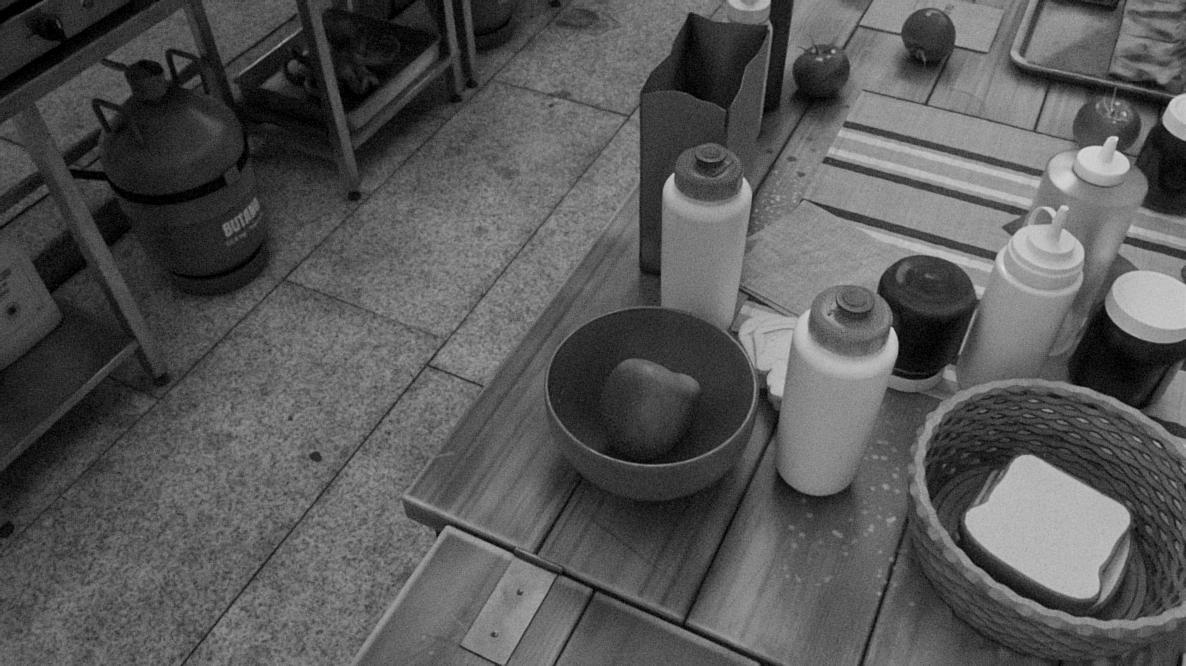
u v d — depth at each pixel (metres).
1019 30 1.332
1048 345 0.854
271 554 1.826
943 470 0.843
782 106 1.256
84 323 2.024
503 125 2.766
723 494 0.850
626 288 1.029
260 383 2.115
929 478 0.830
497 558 0.812
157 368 2.076
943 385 0.928
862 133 1.210
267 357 2.167
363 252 2.404
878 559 0.803
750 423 0.785
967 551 0.776
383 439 2.005
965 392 0.806
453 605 0.784
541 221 2.473
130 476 1.952
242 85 2.519
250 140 2.737
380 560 1.811
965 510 0.781
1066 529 0.767
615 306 1.011
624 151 2.671
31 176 2.096
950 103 1.254
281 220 2.493
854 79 1.296
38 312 1.962
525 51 3.038
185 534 1.857
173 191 2.050
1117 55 1.265
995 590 0.684
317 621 1.729
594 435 0.880
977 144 1.190
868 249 1.053
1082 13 1.398
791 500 0.844
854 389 0.721
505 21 3.024
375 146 2.706
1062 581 0.736
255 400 2.082
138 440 2.014
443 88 2.902
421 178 2.605
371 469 1.953
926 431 0.779
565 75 2.939
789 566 0.800
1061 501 0.784
